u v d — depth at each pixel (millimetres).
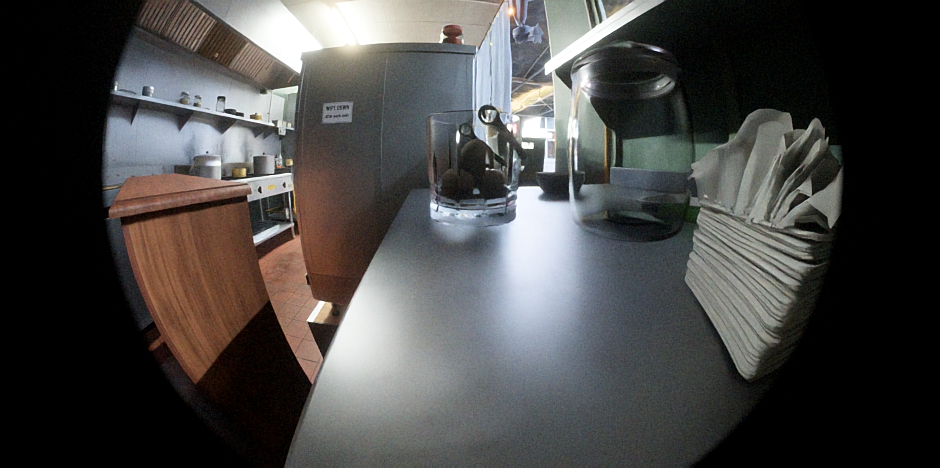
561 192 542
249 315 296
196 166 854
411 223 286
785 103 133
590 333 83
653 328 72
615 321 87
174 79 564
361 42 2552
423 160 774
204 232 230
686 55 432
